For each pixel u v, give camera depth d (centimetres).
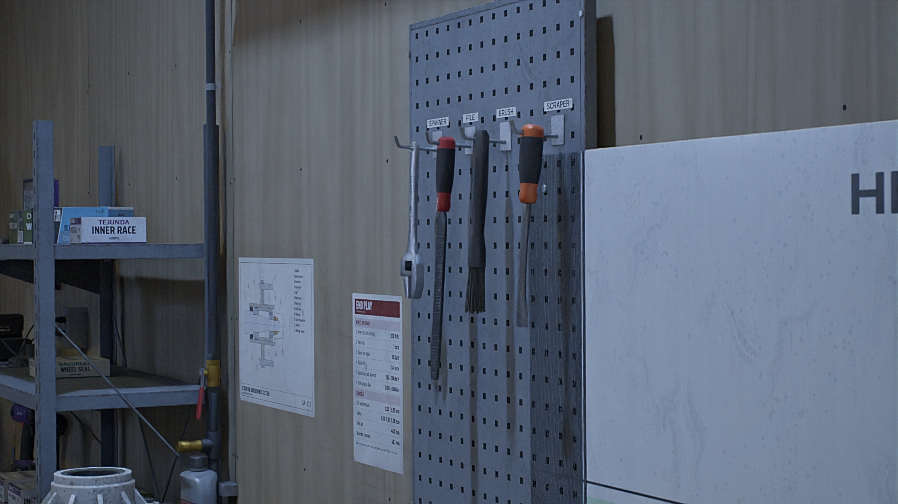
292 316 328.9
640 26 223.9
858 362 179.6
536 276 241.4
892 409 174.9
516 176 246.4
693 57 213.1
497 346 252.2
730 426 200.2
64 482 320.5
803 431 188.0
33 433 503.3
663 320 212.6
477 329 257.9
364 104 305.2
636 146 217.7
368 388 296.5
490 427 254.5
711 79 209.7
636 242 218.0
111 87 456.7
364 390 298.1
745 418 197.5
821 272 184.9
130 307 442.4
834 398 183.2
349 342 312.5
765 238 193.8
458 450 264.1
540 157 232.5
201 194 388.9
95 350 474.4
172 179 408.6
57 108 511.2
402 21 290.4
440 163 256.1
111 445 450.0
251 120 358.5
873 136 177.1
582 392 230.4
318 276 325.7
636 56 224.8
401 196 291.5
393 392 287.1
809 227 186.7
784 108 196.8
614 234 222.7
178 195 404.5
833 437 183.4
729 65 206.3
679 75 215.9
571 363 232.9
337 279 317.3
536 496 242.1
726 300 200.6
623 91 227.8
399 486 293.4
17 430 565.5
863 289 178.8
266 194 350.8
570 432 233.4
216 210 368.3
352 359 311.3
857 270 179.6
